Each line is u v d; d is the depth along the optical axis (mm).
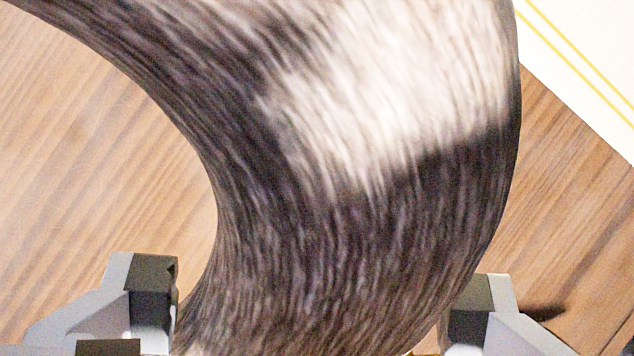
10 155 475
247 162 177
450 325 231
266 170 178
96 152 500
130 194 523
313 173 178
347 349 218
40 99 469
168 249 553
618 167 745
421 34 163
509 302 232
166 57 161
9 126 467
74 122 485
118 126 499
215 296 222
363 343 217
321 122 170
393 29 161
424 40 164
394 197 184
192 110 170
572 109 684
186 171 535
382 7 158
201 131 175
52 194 497
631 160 747
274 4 154
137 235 537
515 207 701
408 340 225
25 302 519
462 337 232
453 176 185
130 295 228
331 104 168
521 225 714
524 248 729
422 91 170
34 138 477
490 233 206
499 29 174
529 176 693
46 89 469
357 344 217
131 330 232
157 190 531
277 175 178
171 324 238
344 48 161
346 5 156
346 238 190
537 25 624
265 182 181
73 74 473
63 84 472
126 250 538
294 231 189
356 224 188
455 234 197
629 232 795
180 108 171
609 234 781
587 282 797
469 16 167
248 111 168
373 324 212
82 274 530
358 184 180
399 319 213
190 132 177
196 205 549
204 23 155
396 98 169
